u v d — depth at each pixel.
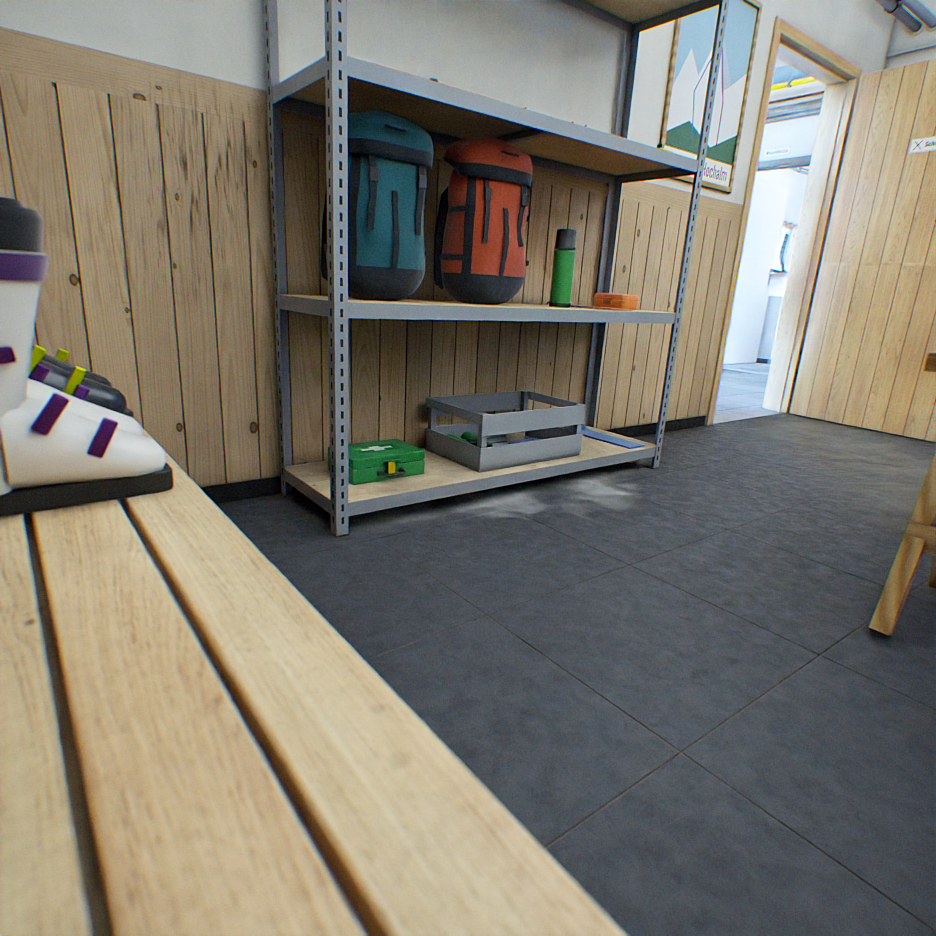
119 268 1.605
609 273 2.670
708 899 0.741
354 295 1.740
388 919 0.270
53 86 1.431
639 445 2.540
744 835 0.833
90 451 0.684
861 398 3.702
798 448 3.118
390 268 1.711
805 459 2.902
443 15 1.959
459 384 2.390
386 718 0.393
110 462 0.703
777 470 2.681
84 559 0.583
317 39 1.751
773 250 7.028
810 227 3.857
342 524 1.716
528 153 2.249
